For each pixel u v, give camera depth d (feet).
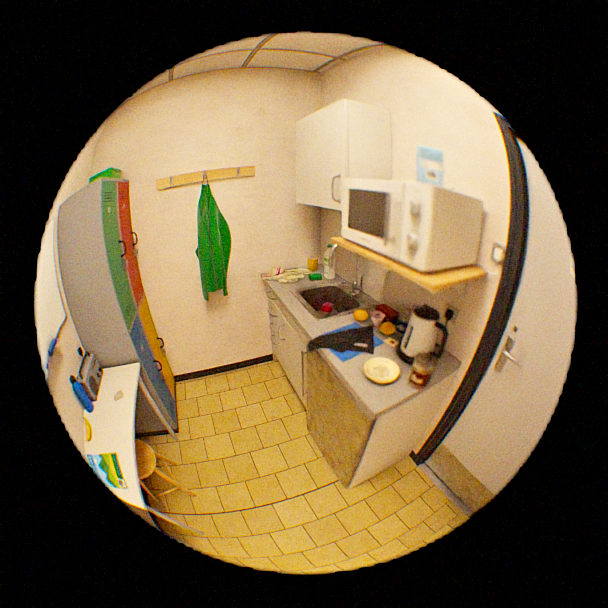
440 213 1.906
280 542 2.603
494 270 2.358
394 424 2.887
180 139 3.968
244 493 3.701
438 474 3.666
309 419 4.851
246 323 6.758
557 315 1.486
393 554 1.790
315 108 4.807
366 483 3.930
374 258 2.685
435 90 1.937
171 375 6.110
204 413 5.611
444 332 2.727
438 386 3.008
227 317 6.434
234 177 4.944
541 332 1.804
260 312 6.798
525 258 1.957
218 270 5.304
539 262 1.733
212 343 6.560
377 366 3.112
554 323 1.550
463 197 1.966
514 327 2.276
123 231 3.723
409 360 3.023
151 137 3.576
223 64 2.910
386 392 2.720
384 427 2.774
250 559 1.928
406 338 3.170
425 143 2.739
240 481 3.970
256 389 6.539
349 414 3.037
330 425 3.771
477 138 1.855
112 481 1.331
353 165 3.293
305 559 2.116
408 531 2.481
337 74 3.699
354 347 3.508
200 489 3.587
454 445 3.353
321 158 3.778
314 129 3.705
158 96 2.920
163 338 5.842
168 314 5.659
